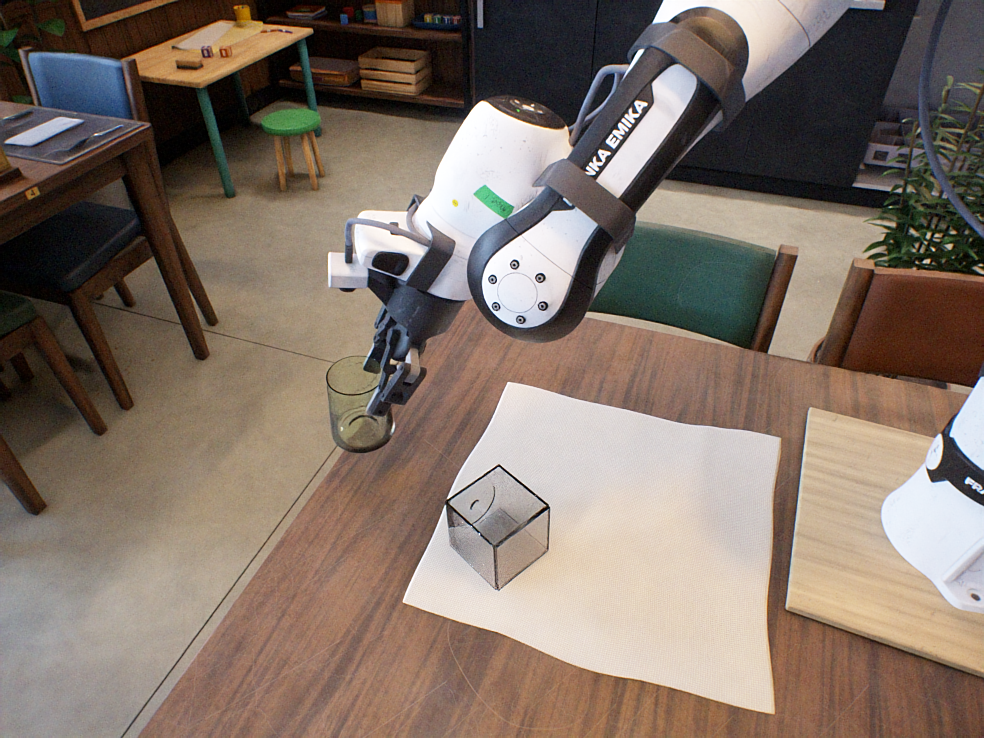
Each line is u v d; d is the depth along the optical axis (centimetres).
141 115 186.4
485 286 50.3
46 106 196.1
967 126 119.5
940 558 68.2
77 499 177.1
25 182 149.0
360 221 59.4
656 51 42.4
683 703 61.9
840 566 71.1
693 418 89.7
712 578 71.5
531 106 56.5
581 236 47.2
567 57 290.2
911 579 69.8
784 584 70.8
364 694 63.0
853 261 98.1
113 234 190.0
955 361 100.2
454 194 57.1
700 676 63.6
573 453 85.3
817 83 262.5
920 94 49.5
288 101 404.0
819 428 86.3
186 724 61.3
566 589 70.8
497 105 54.2
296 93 414.5
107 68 183.5
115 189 260.2
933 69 300.9
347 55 400.4
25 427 197.8
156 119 325.9
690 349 100.6
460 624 68.1
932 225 277.5
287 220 291.0
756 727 60.2
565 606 69.3
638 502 79.2
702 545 74.6
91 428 193.7
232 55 298.5
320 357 219.8
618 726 60.4
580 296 49.1
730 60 41.5
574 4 276.4
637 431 88.0
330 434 193.3
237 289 251.0
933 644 64.5
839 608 67.5
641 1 267.0
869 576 70.1
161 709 62.3
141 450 189.9
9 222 150.3
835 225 279.0
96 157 161.4
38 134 167.2
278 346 224.6
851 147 271.9
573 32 283.1
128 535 168.1
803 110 270.0
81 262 179.1
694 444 86.0
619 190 45.6
